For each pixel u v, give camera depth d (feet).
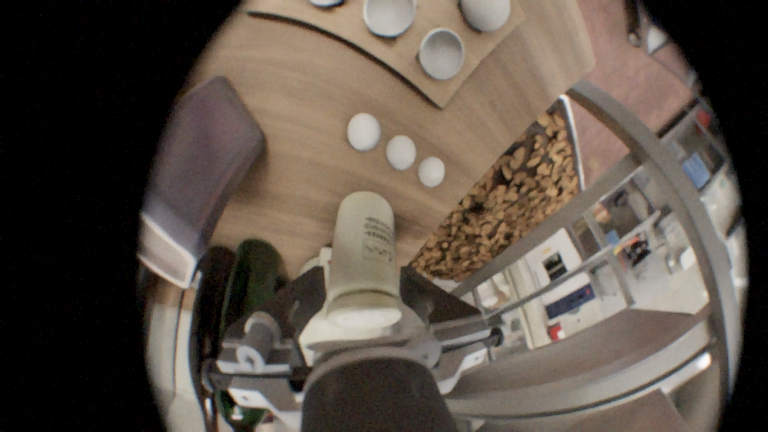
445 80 0.276
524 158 0.870
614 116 0.269
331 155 0.385
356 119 0.320
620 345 0.470
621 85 1.410
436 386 0.166
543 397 0.490
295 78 0.179
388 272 0.463
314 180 0.423
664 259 3.011
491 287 7.520
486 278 0.771
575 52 0.204
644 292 3.760
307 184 0.422
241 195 0.306
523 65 0.275
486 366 1.808
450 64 0.248
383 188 0.547
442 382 0.216
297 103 0.229
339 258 0.410
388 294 0.458
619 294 4.669
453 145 0.476
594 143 3.032
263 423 0.403
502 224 1.378
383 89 0.294
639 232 3.289
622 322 0.727
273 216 0.444
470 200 1.101
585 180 4.313
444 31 0.178
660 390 0.398
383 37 0.171
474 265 1.931
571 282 5.043
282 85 0.172
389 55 0.206
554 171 0.961
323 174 0.422
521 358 1.463
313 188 0.444
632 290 4.210
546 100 0.359
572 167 0.962
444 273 1.974
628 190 4.285
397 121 0.374
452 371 0.234
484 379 1.168
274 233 0.504
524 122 0.430
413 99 0.335
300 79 0.188
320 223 0.572
